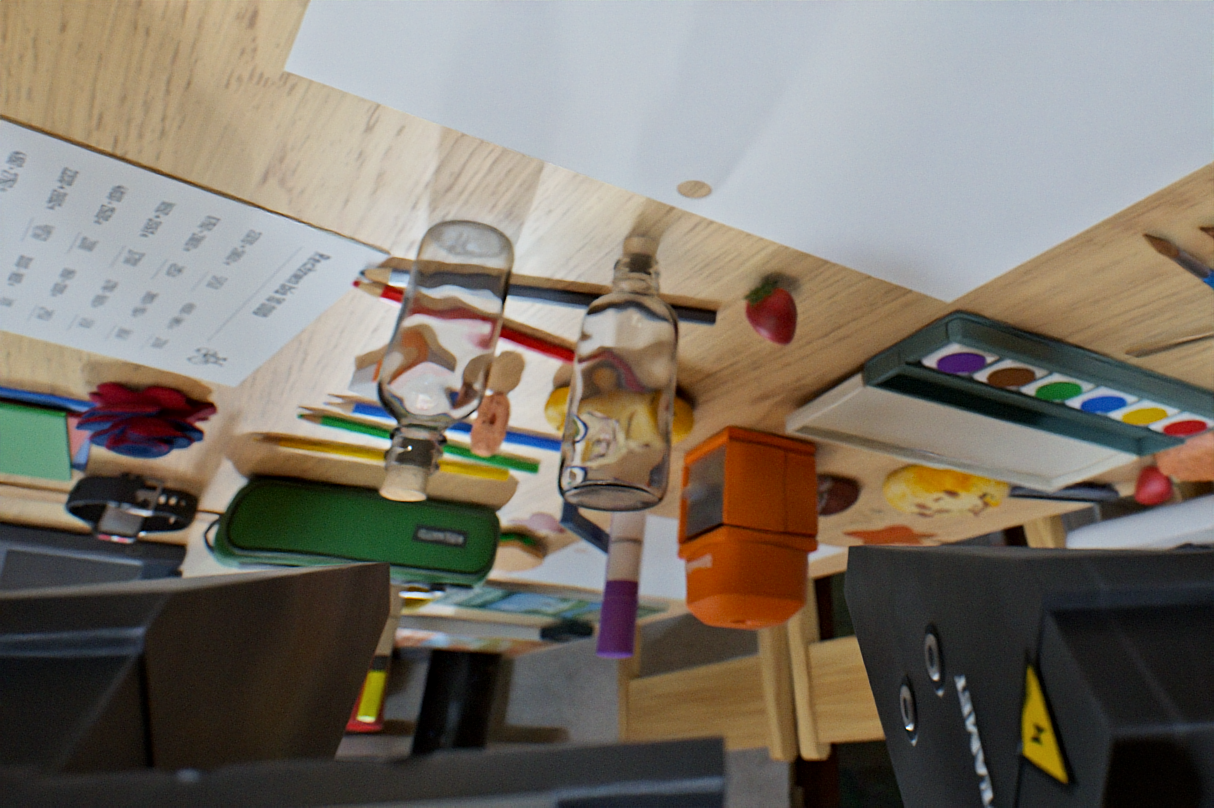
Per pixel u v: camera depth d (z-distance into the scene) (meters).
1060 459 0.556
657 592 0.936
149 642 0.081
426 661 1.308
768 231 0.360
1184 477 0.565
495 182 0.336
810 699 1.042
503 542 0.739
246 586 0.102
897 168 0.325
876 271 0.386
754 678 1.140
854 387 0.459
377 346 0.454
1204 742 0.080
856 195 0.339
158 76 0.289
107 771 0.076
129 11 0.266
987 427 0.514
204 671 0.092
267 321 0.429
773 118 0.302
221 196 0.343
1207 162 0.320
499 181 0.335
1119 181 0.330
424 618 1.062
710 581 0.497
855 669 1.007
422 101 0.297
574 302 0.401
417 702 1.341
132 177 0.333
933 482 0.580
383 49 0.277
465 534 0.656
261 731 0.108
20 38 0.276
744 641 1.696
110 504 0.610
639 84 0.289
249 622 0.103
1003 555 0.104
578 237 0.367
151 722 0.082
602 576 0.877
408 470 0.302
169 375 0.487
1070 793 0.085
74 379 0.492
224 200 0.345
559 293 0.401
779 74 0.284
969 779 0.110
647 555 0.805
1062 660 0.088
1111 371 0.449
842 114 0.300
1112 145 0.312
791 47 0.274
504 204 0.347
